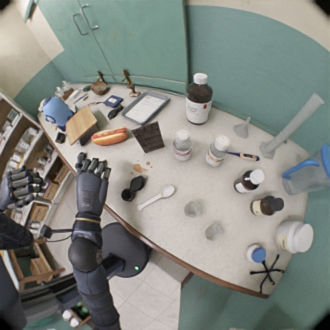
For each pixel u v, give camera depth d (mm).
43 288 187
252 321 104
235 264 217
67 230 181
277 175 281
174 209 306
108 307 132
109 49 378
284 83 193
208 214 286
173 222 294
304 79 135
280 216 234
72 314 467
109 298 148
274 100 260
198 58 305
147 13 189
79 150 453
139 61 395
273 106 278
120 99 515
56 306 157
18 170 154
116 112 488
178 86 423
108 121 485
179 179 336
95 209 220
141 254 791
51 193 1221
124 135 389
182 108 439
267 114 319
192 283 652
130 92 522
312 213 178
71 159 444
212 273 220
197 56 299
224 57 254
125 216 319
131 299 791
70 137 411
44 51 537
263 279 166
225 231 260
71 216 1273
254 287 170
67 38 344
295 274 119
